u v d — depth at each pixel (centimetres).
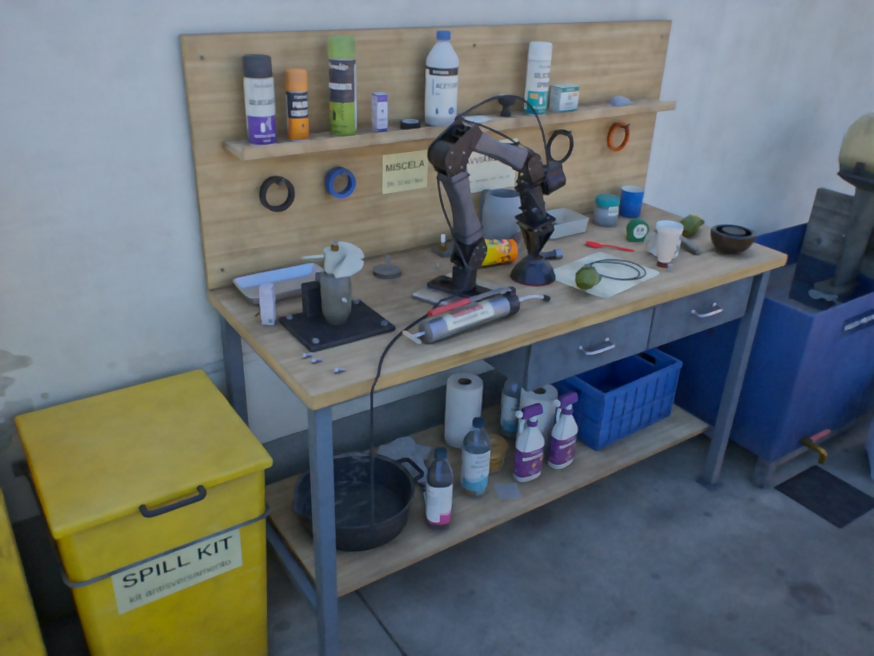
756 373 269.4
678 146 285.5
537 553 245.7
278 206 197.7
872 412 311.1
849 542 255.9
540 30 225.5
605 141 259.0
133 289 190.3
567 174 255.1
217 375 213.5
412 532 218.2
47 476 162.8
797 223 354.7
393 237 225.3
